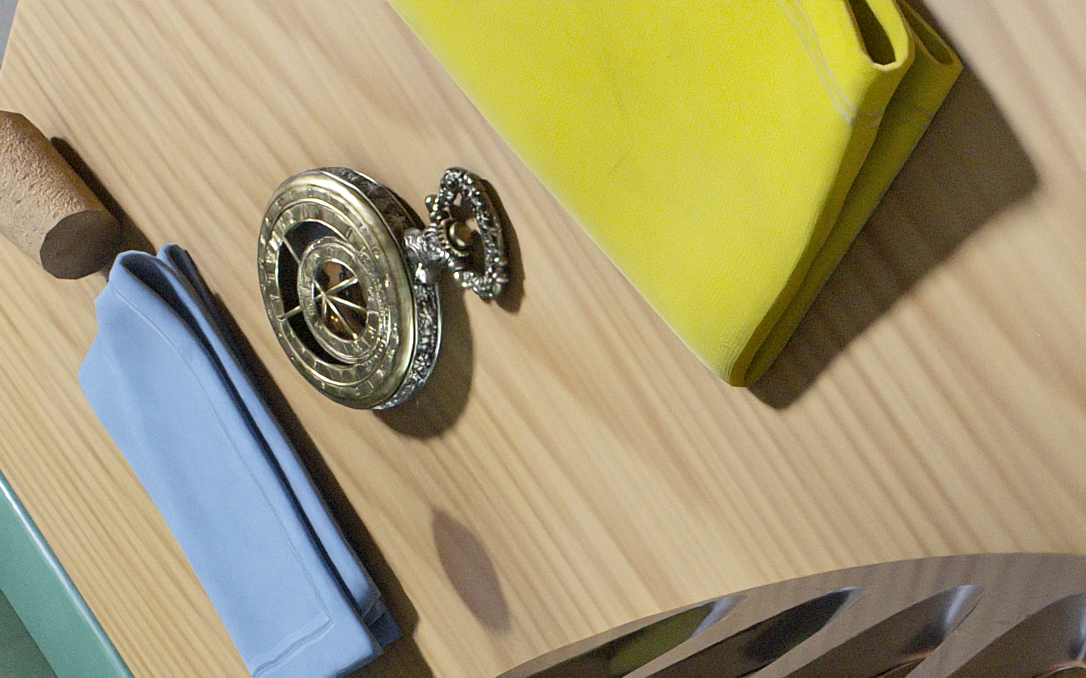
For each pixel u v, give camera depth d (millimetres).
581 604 260
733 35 184
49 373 347
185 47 268
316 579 292
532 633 272
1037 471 193
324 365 260
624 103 198
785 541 225
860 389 205
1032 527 196
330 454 289
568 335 236
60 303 331
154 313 285
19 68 304
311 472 296
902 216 190
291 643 313
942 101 179
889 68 165
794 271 192
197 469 305
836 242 193
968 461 199
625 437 237
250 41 256
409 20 216
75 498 364
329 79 247
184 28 266
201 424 296
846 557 218
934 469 202
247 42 256
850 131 172
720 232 197
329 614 295
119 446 320
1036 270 182
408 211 248
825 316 204
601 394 237
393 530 286
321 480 295
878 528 213
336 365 259
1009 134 177
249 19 254
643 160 201
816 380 209
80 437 350
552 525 257
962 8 174
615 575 252
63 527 374
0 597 416
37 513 380
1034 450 192
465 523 272
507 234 236
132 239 303
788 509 222
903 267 193
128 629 374
